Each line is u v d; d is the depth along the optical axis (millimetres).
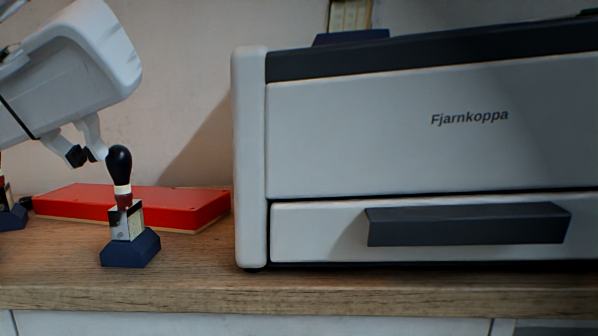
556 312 397
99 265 537
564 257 395
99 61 365
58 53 382
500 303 403
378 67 364
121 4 743
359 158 396
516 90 350
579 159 362
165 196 664
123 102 813
